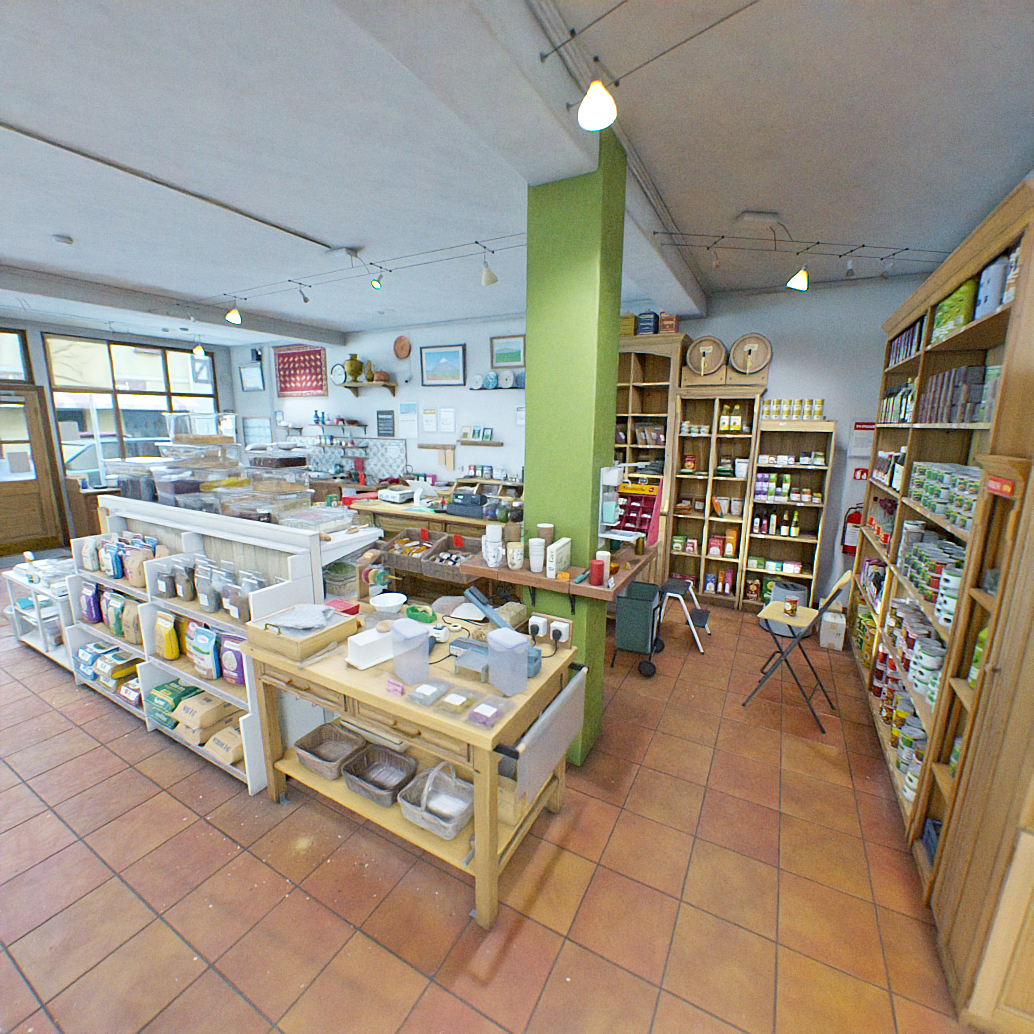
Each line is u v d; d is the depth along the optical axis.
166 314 4.968
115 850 1.953
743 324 4.570
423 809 1.814
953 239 3.140
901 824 2.134
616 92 1.810
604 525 2.410
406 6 1.169
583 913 1.741
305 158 2.293
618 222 2.170
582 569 2.264
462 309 5.448
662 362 4.970
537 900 1.789
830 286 4.180
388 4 1.163
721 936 1.660
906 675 2.437
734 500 4.782
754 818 2.174
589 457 2.186
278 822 2.121
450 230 3.177
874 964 1.563
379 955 1.589
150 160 2.294
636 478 5.245
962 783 1.601
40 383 6.235
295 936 1.642
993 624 1.526
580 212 2.018
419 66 1.377
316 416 7.385
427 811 1.916
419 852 1.987
